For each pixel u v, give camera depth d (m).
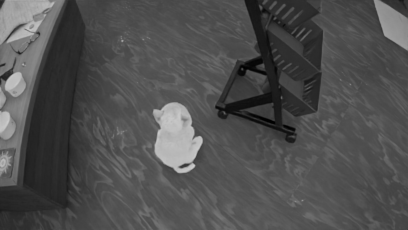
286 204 0.891
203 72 1.283
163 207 0.890
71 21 1.228
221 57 1.349
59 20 0.979
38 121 0.765
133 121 1.110
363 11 1.785
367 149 1.014
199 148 1.035
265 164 0.991
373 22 1.693
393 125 1.089
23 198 0.682
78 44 1.331
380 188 0.894
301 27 0.880
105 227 0.833
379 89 1.238
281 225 0.844
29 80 0.725
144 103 1.169
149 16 1.594
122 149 1.028
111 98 1.187
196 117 1.123
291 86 1.028
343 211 0.855
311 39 0.895
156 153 0.964
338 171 0.960
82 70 1.307
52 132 0.867
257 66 1.193
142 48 1.399
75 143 1.039
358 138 1.051
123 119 1.116
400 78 1.308
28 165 0.639
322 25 1.573
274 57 0.772
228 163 0.995
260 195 0.916
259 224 0.851
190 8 1.643
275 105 0.897
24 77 0.735
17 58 0.803
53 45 0.969
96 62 1.341
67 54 1.141
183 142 0.913
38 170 0.697
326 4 1.768
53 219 0.829
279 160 1.000
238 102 0.996
